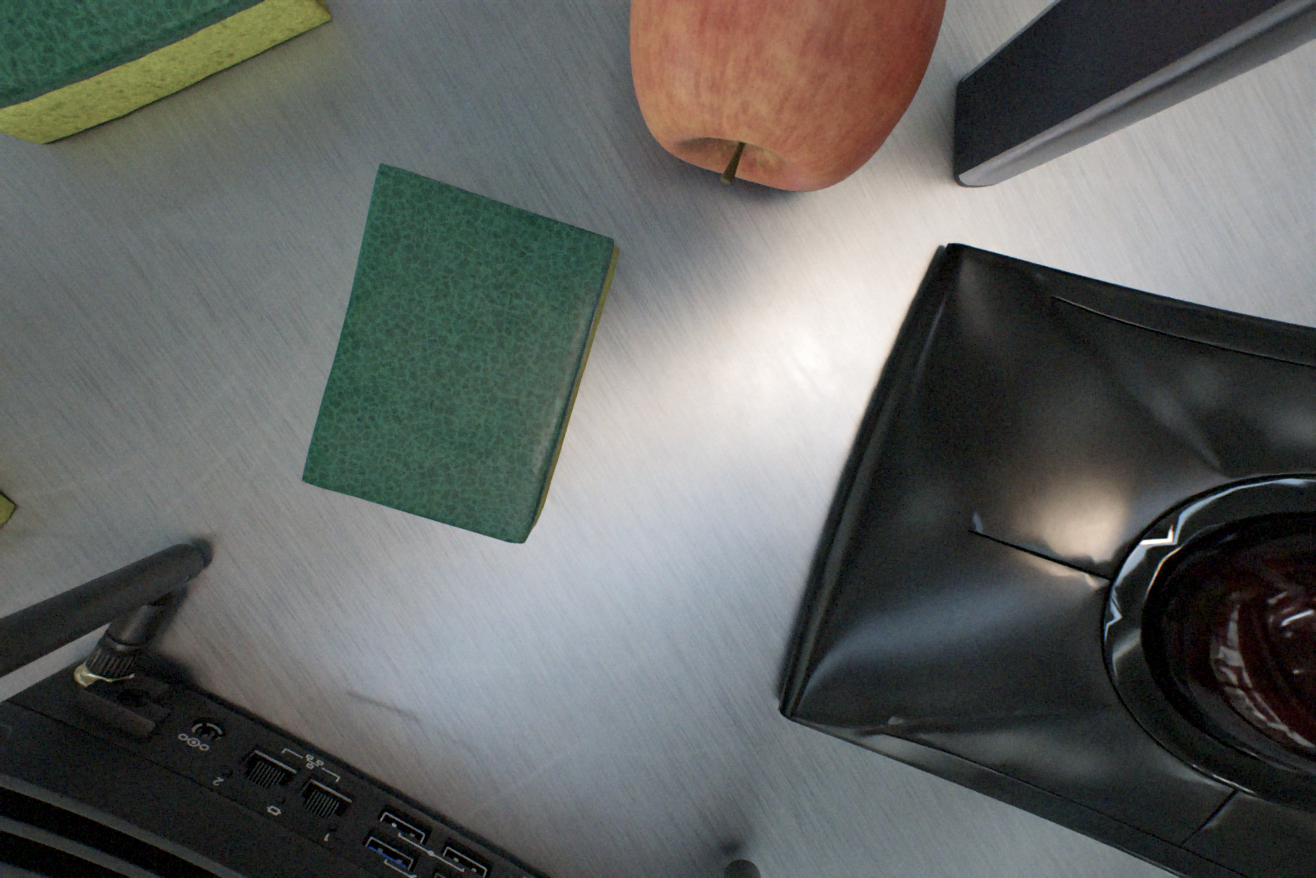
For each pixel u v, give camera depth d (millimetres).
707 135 161
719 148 181
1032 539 193
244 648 229
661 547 222
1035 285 196
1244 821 197
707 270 211
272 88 208
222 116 209
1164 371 191
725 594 223
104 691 206
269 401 219
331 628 228
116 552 226
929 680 205
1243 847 200
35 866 188
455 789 234
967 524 197
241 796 204
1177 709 200
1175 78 126
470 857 229
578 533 222
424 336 192
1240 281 208
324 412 195
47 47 186
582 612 225
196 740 213
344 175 210
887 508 204
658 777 231
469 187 210
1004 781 210
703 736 229
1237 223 206
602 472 219
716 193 208
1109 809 205
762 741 229
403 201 188
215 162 211
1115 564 190
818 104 150
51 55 186
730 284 211
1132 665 192
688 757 230
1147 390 190
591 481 220
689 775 231
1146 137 204
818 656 213
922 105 204
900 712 209
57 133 207
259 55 207
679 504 220
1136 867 230
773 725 228
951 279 199
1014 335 196
